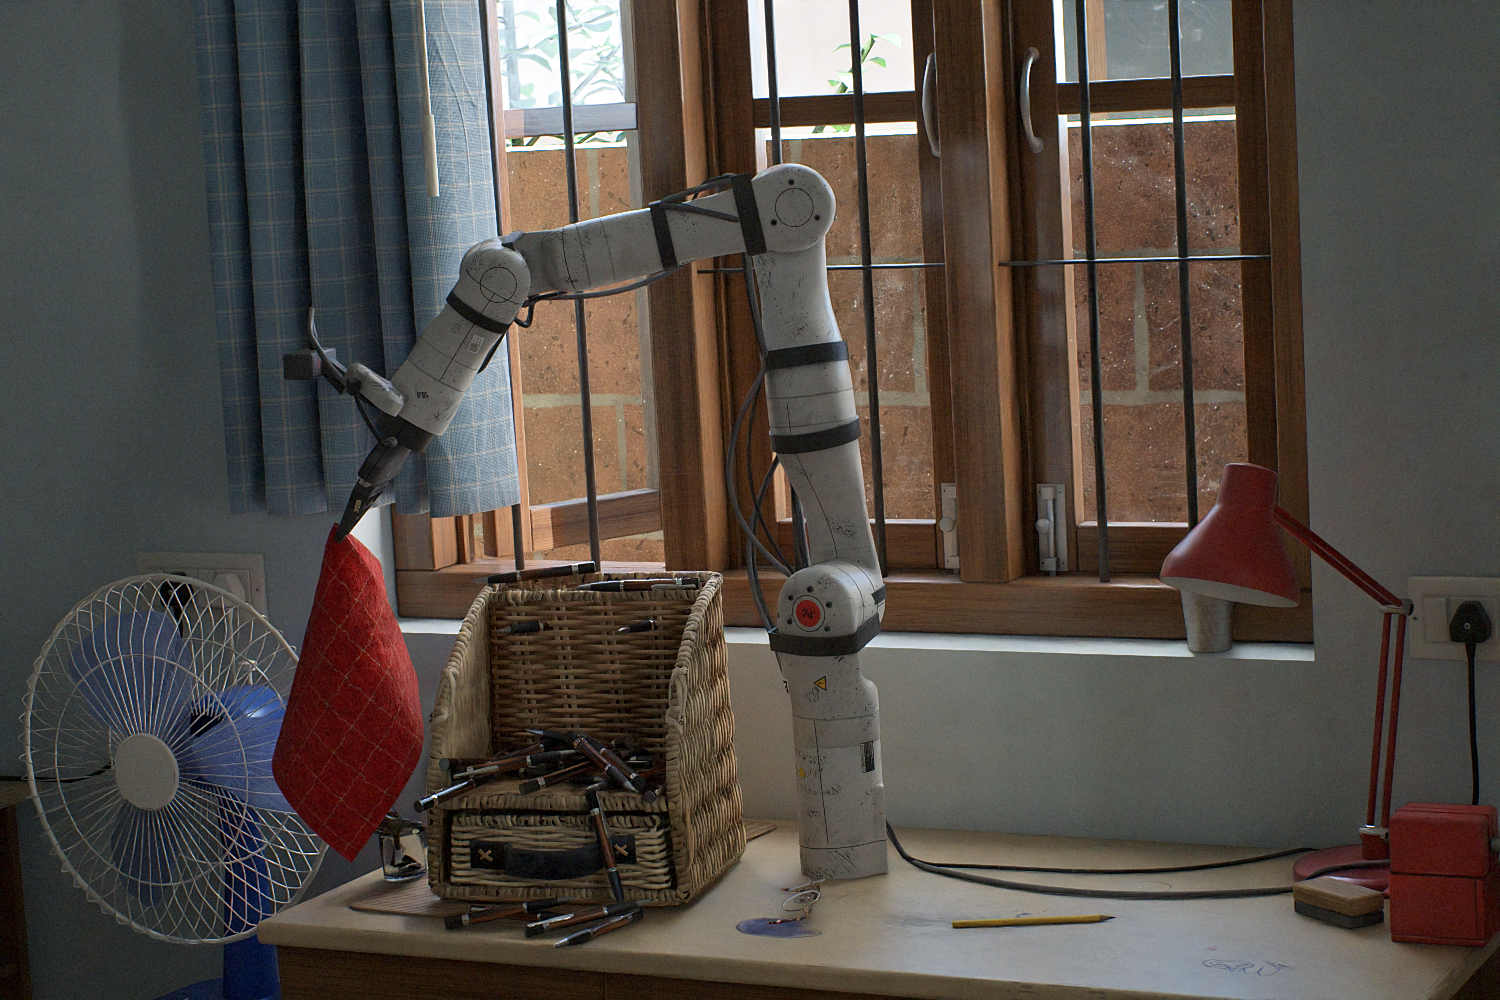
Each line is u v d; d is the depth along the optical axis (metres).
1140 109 3.668
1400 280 3.401
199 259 4.058
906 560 3.871
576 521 4.218
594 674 3.572
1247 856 3.499
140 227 4.091
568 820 3.422
